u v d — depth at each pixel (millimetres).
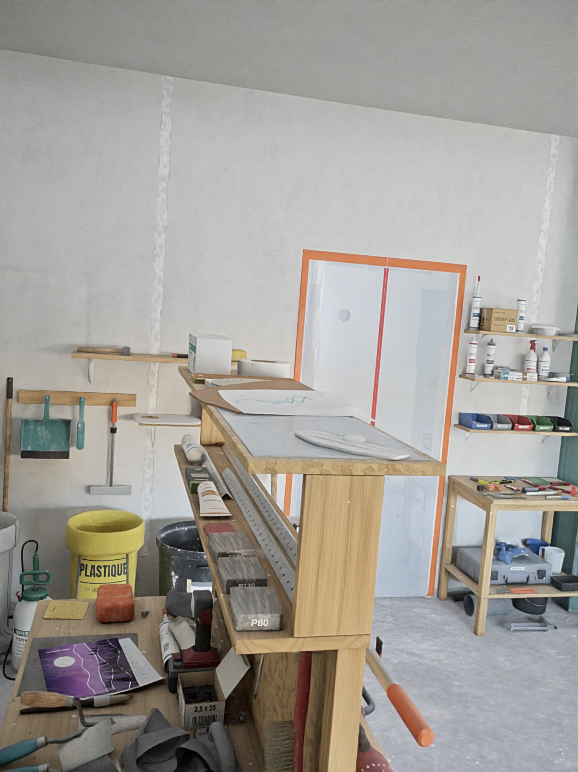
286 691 1355
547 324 4343
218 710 1617
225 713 1675
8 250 3546
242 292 3859
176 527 3746
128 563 3342
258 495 1675
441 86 3466
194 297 3800
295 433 1145
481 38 2851
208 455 2107
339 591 999
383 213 3996
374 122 3915
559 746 2946
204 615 1734
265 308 3902
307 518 973
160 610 2195
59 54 3433
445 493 4325
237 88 3713
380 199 3981
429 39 2897
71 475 3765
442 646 3745
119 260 3681
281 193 3841
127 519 3589
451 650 3708
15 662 3167
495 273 4213
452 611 4201
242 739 1581
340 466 975
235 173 3767
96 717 1622
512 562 4090
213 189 3750
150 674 1820
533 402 4391
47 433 3637
